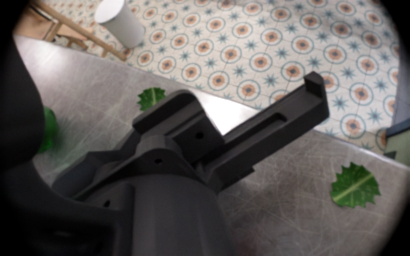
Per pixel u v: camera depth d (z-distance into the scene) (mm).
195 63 1250
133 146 118
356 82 977
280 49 1132
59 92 222
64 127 205
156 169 59
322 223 126
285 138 72
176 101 75
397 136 786
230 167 73
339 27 1075
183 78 1243
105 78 207
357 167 125
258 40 1182
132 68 201
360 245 115
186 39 1317
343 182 128
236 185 147
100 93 203
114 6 1158
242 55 1183
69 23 972
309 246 124
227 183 87
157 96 181
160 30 1399
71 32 1186
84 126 197
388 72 941
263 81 1108
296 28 1141
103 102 199
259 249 131
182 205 53
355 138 914
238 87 1136
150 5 1503
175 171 62
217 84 1174
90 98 205
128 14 1217
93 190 58
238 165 73
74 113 206
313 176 135
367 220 118
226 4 1317
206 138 71
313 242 124
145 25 1453
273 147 73
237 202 143
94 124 195
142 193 53
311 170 136
